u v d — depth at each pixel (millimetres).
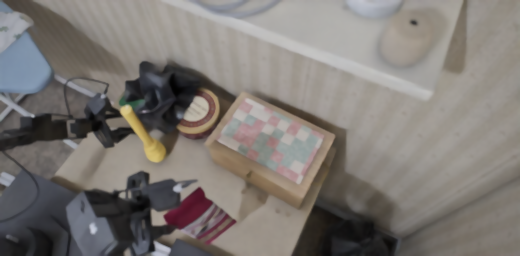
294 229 969
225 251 942
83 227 508
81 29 1349
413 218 1331
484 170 887
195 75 1212
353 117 968
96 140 1108
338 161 1235
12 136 746
